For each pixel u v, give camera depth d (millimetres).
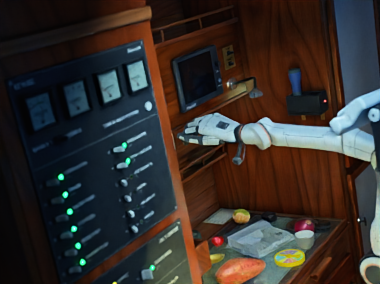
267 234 2426
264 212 2643
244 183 2734
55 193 1247
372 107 1521
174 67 2137
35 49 1208
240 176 2733
